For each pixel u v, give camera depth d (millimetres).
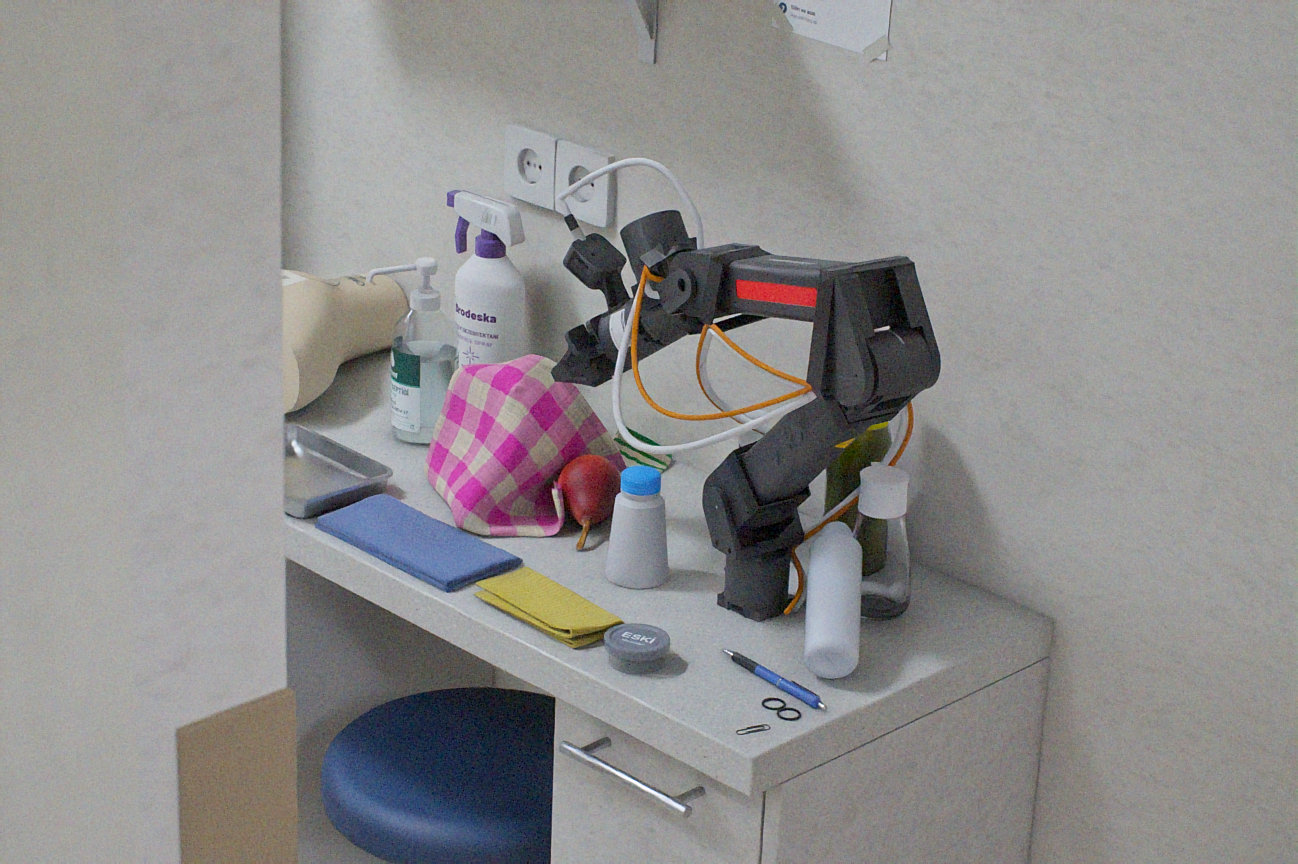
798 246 2802
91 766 876
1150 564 2578
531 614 2612
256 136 849
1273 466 2452
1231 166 2408
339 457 2940
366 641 3159
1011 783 2708
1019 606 2697
